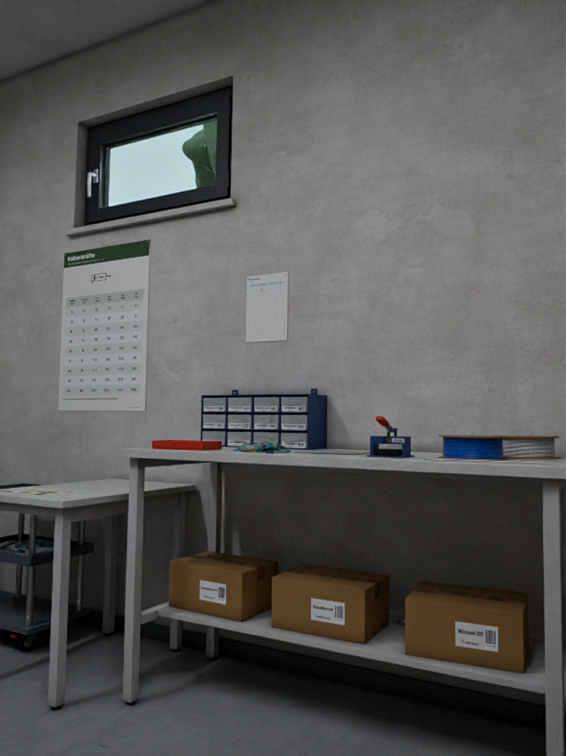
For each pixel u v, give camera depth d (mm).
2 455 3544
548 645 1606
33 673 2522
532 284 2245
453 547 2316
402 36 2550
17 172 3649
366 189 2581
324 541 2564
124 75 3287
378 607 2151
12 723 2104
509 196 2305
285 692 2376
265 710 2225
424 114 2483
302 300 2689
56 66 3548
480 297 2330
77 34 3315
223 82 3011
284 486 2670
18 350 3540
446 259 2401
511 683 1763
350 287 2586
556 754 1581
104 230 3281
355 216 2596
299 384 2669
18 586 3165
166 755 1916
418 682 2332
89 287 3300
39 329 3468
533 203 2262
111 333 3203
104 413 3194
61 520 2244
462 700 2252
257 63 2885
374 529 2466
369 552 2469
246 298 2824
